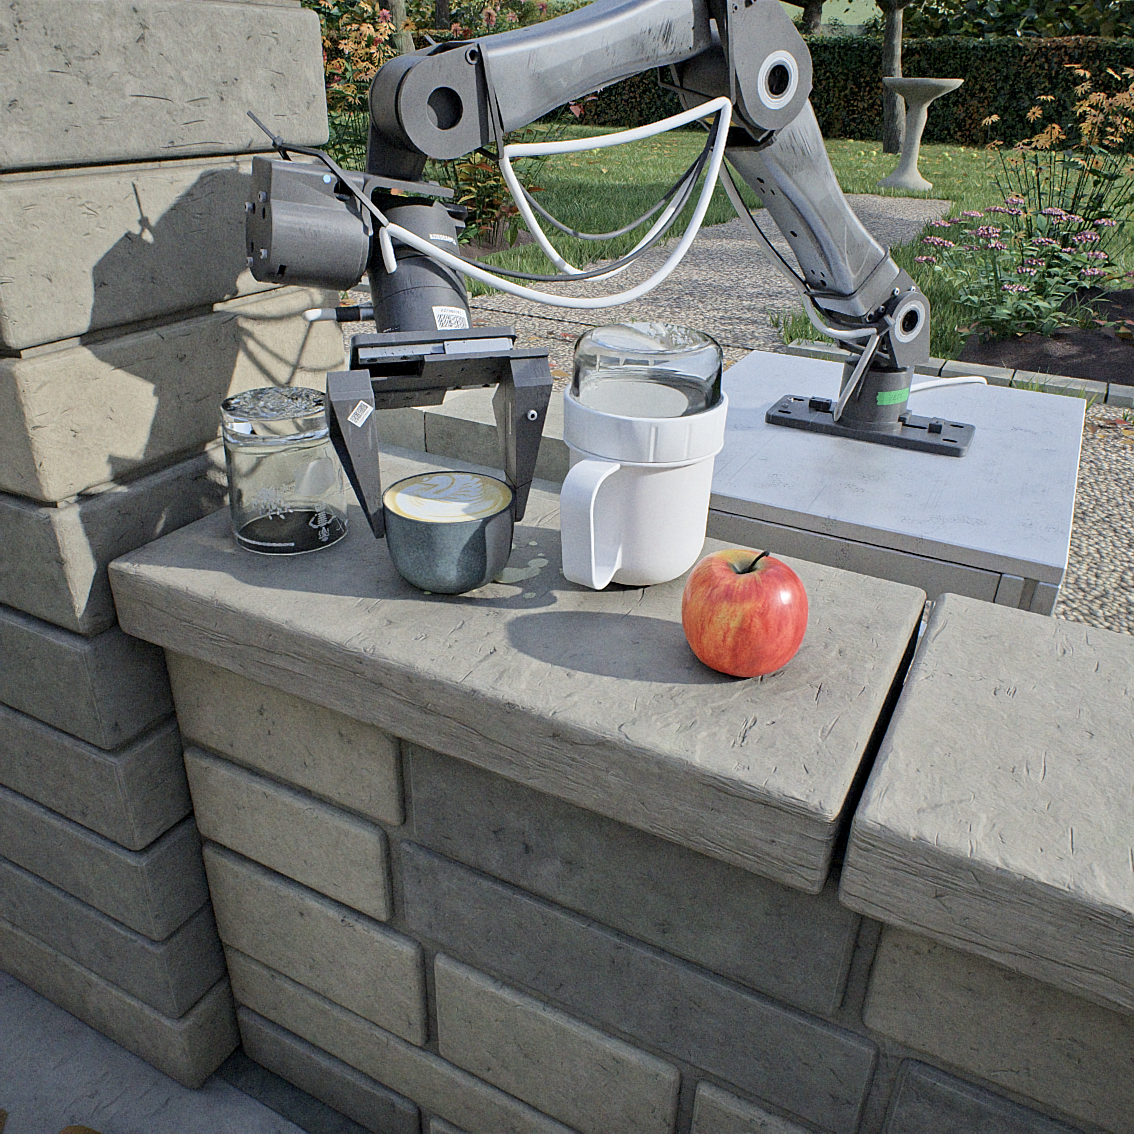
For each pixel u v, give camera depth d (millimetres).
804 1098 577
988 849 425
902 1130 547
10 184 546
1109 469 2121
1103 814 447
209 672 692
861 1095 555
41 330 580
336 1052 832
